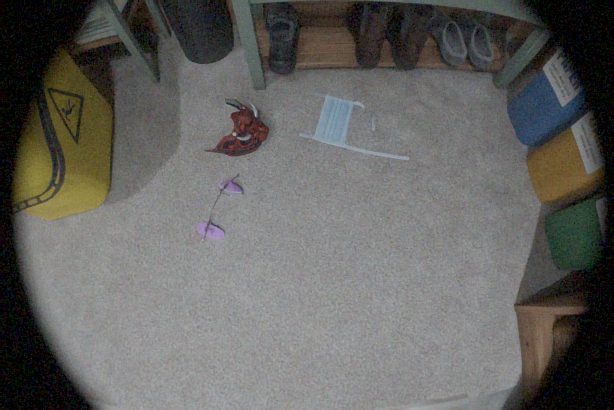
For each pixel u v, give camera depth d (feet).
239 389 1.939
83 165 2.035
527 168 2.568
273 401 1.918
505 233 2.352
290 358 2.020
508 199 2.457
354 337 2.075
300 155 2.558
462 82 2.888
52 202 1.927
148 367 1.962
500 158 2.594
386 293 2.183
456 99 2.807
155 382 1.928
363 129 2.658
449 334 2.083
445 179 2.507
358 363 2.015
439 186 2.483
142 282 2.170
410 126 2.681
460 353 2.035
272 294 2.167
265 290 2.176
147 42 2.783
